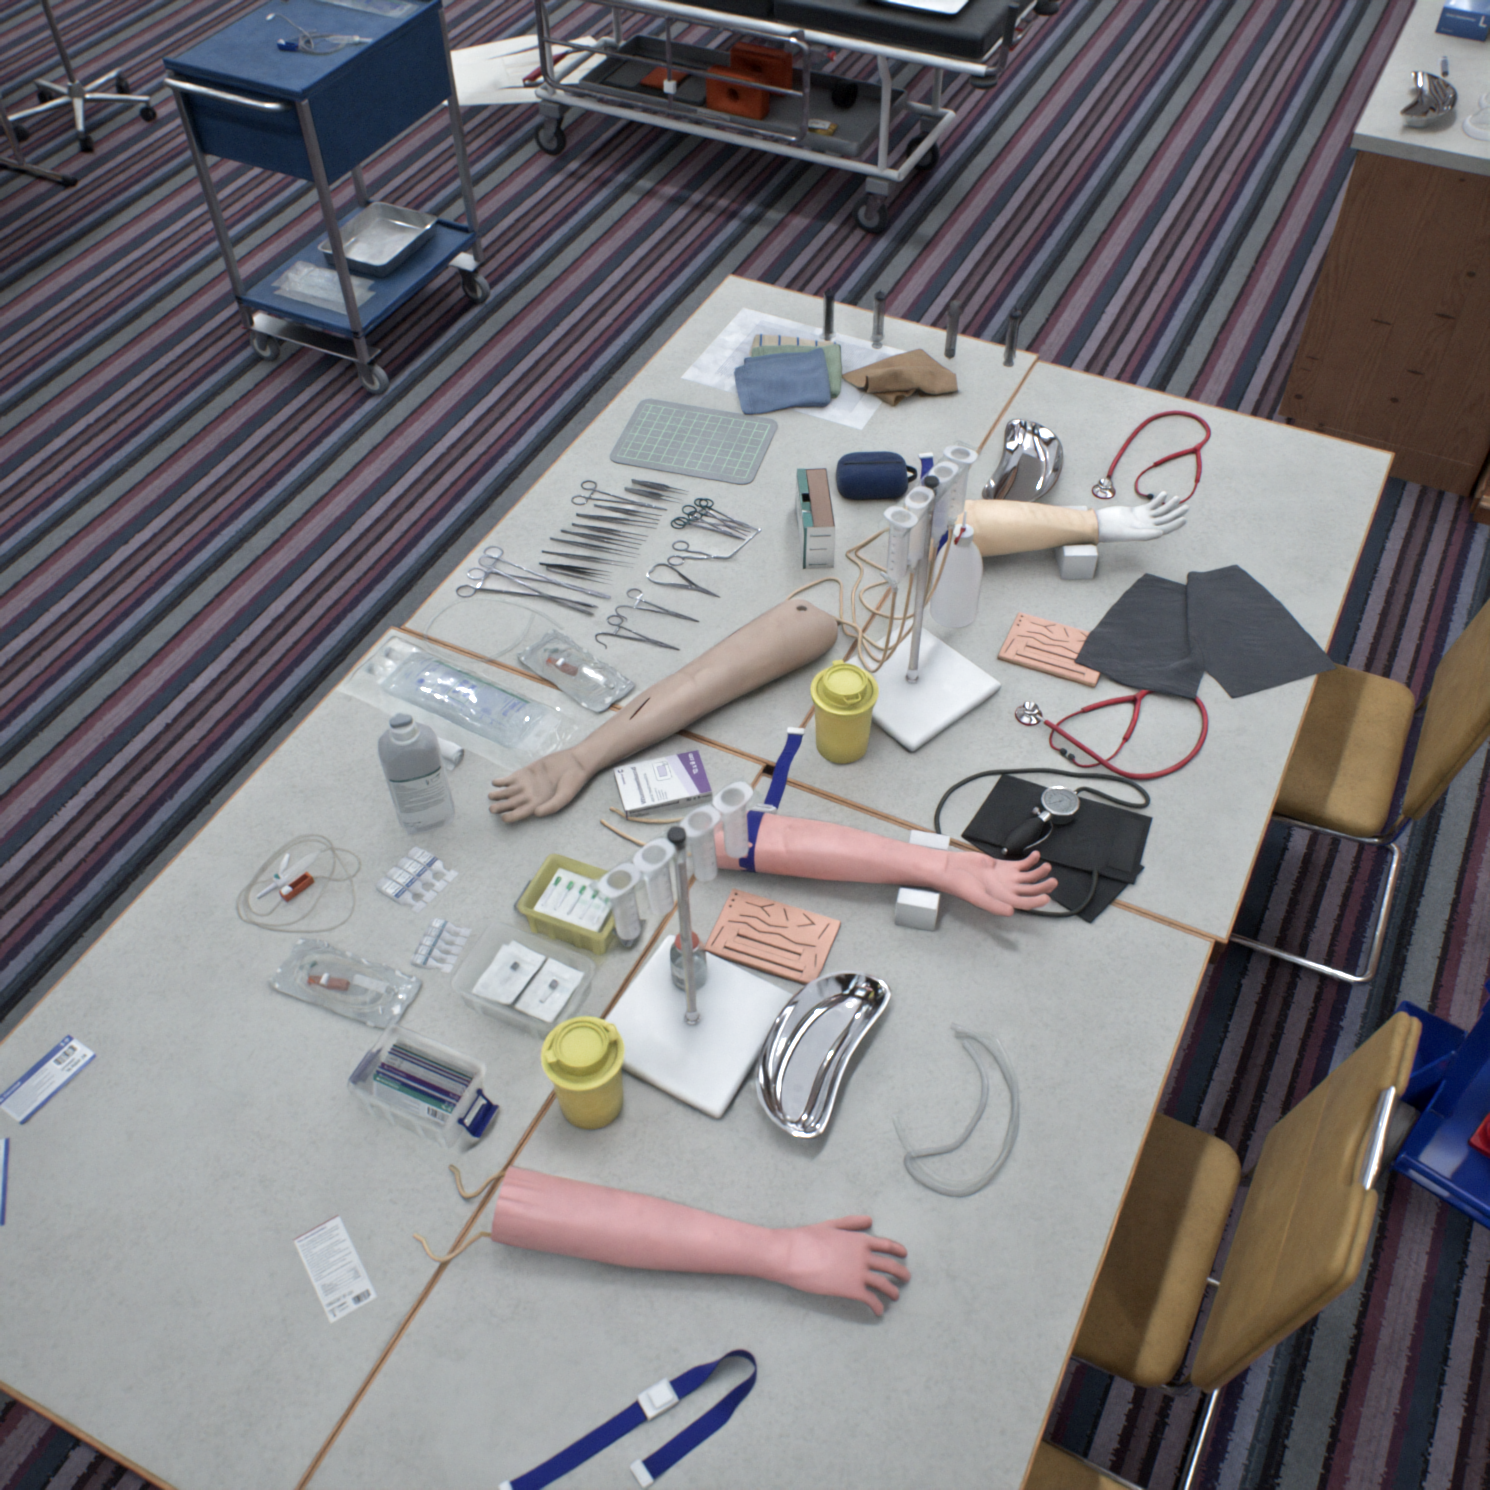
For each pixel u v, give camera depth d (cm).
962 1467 173.4
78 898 319.3
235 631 373.3
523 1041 211.2
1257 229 495.7
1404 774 338.8
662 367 319.4
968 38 432.3
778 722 251.1
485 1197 195.8
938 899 219.7
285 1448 175.5
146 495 409.1
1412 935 310.0
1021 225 498.8
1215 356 447.8
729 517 285.7
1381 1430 245.7
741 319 331.2
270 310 429.6
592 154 533.9
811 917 223.3
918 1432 176.0
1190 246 489.1
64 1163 199.5
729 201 511.1
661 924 224.2
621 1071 198.8
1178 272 478.8
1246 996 300.6
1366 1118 184.4
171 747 347.7
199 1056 210.1
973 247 489.9
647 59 476.5
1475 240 357.0
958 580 256.9
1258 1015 297.7
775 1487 172.1
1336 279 378.7
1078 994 215.4
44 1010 215.3
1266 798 239.2
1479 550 389.0
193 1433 176.7
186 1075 208.1
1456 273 364.3
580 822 237.3
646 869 176.5
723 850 224.5
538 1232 185.1
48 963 308.4
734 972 215.8
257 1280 188.8
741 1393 177.9
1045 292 471.8
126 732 351.0
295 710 355.1
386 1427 176.9
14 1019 299.7
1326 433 409.2
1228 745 246.8
